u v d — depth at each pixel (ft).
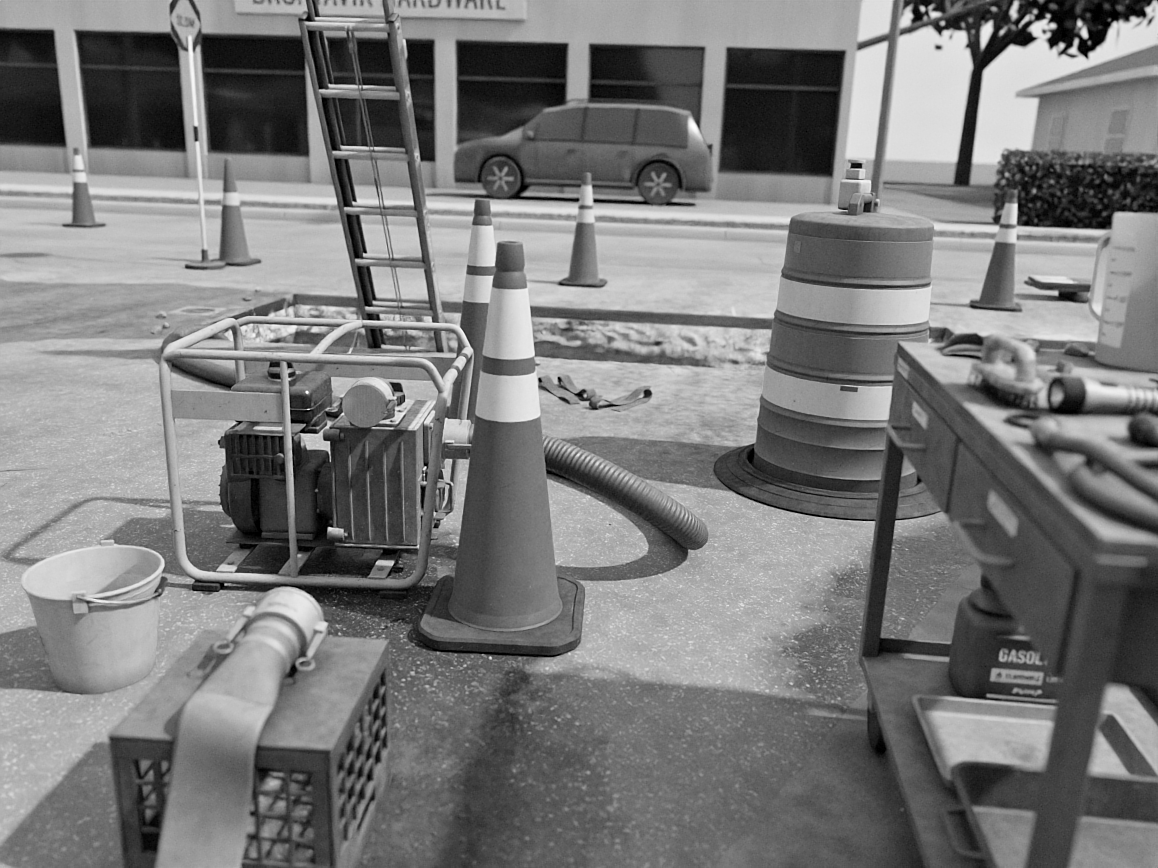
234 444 8.392
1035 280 27.807
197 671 5.274
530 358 7.311
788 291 10.867
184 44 26.261
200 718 4.676
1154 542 2.907
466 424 8.627
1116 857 4.604
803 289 10.640
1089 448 3.398
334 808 4.747
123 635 6.640
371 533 8.480
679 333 23.121
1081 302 27.341
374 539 8.495
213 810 4.700
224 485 8.615
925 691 6.004
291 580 8.236
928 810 4.908
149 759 4.720
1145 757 5.243
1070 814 3.180
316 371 9.426
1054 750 3.170
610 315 23.431
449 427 8.599
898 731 5.575
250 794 4.701
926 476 4.974
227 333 20.603
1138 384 4.989
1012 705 5.707
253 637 5.046
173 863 4.652
